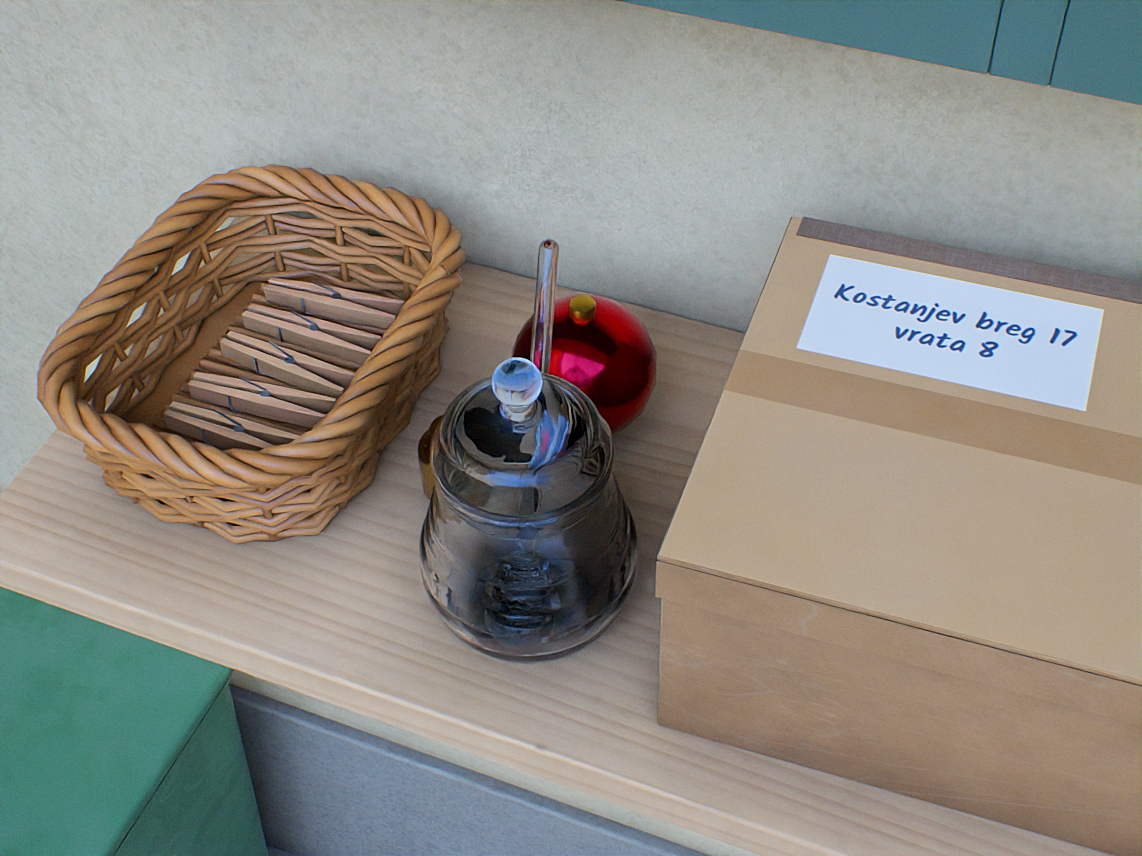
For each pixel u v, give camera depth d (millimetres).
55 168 914
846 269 645
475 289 813
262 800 1414
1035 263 643
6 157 925
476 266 826
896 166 682
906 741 582
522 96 738
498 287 814
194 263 771
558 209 779
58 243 964
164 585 690
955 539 548
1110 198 652
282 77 791
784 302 633
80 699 1109
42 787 1062
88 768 1071
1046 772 565
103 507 721
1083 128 634
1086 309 625
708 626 573
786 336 620
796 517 557
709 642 580
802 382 602
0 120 903
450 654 660
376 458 729
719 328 788
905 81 651
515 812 1233
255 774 1380
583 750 627
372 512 714
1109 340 612
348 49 760
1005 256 647
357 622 673
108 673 1123
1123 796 560
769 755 620
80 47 834
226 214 785
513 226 800
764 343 617
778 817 604
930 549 546
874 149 681
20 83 873
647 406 753
